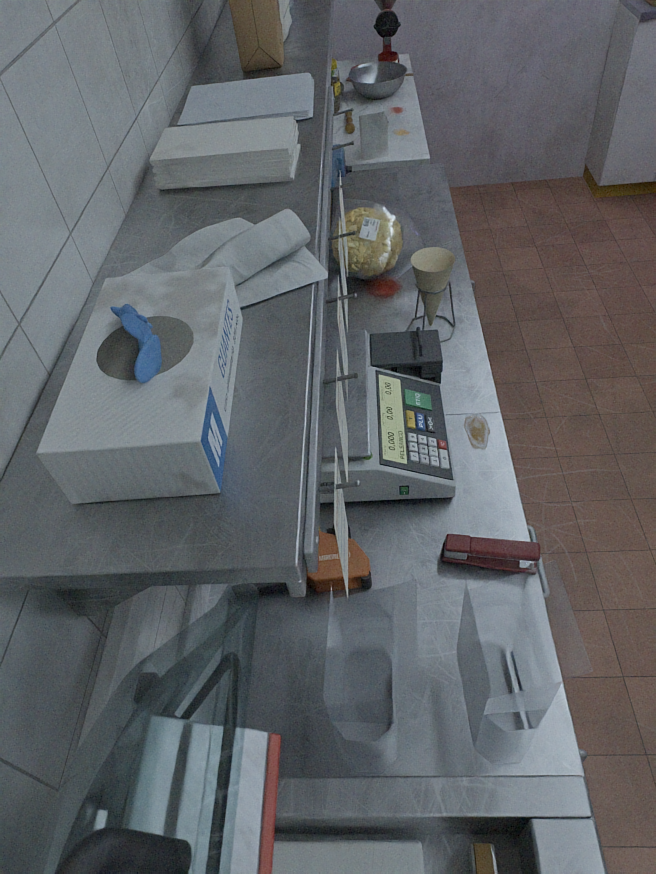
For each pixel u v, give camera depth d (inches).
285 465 18.86
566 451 89.19
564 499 83.77
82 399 18.14
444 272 49.19
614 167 127.81
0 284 20.23
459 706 33.81
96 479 17.73
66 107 25.31
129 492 18.23
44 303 22.85
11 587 17.63
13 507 18.81
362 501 43.61
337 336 48.58
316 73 41.57
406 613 37.71
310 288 24.96
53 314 23.45
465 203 138.67
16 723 19.87
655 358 100.05
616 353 101.71
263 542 17.09
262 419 20.28
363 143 77.70
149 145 34.72
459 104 130.58
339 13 118.67
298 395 20.87
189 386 18.06
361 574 37.98
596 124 130.40
